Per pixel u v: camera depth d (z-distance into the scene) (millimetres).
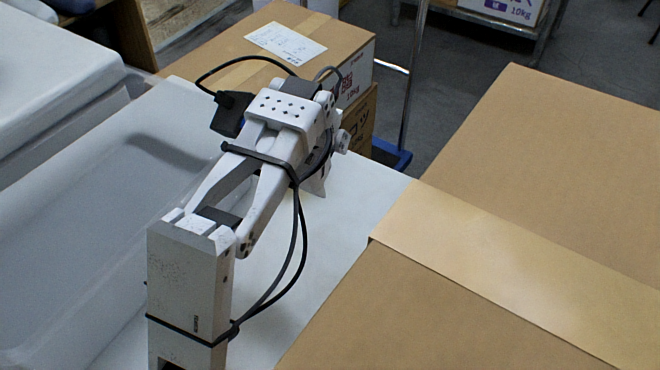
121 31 2060
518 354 219
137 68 2171
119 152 736
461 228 265
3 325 552
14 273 596
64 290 581
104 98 932
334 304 235
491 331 226
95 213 658
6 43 930
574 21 2669
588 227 266
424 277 245
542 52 2469
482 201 278
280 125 383
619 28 2622
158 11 2722
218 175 366
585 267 249
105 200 674
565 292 239
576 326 227
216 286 316
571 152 305
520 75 358
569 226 266
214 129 485
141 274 596
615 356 218
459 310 233
